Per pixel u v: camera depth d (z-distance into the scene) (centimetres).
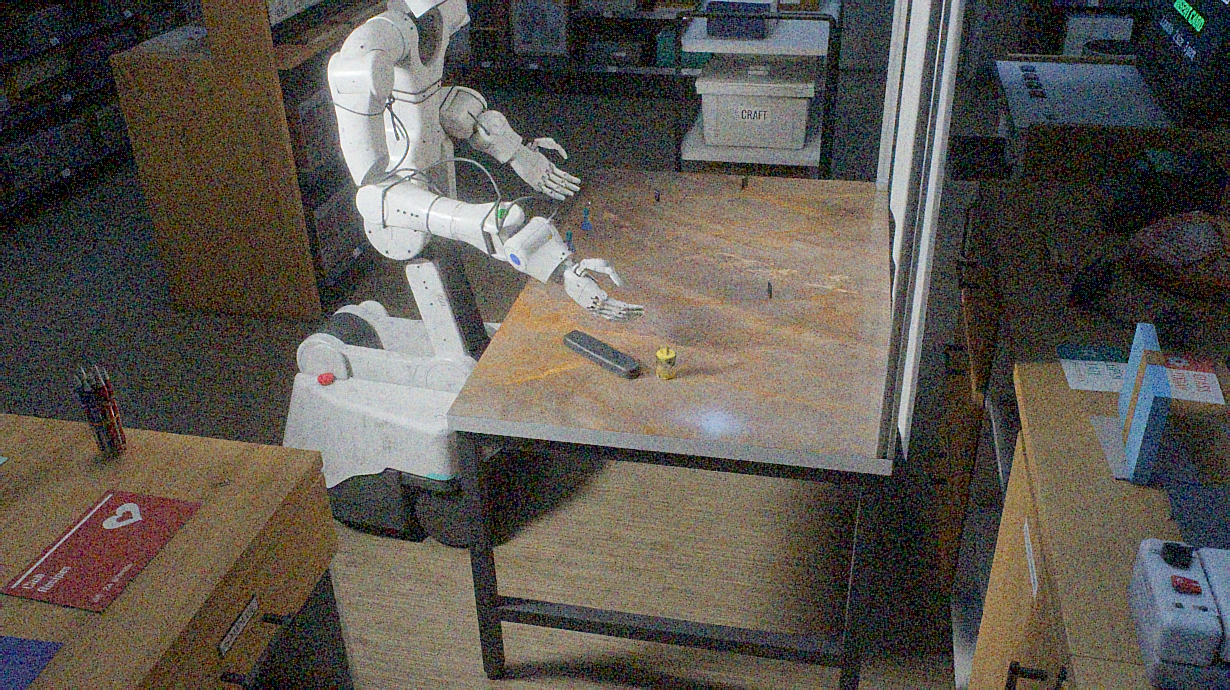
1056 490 143.1
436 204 218.6
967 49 607.9
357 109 214.7
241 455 155.3
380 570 265.8
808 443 187.8
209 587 131.3
